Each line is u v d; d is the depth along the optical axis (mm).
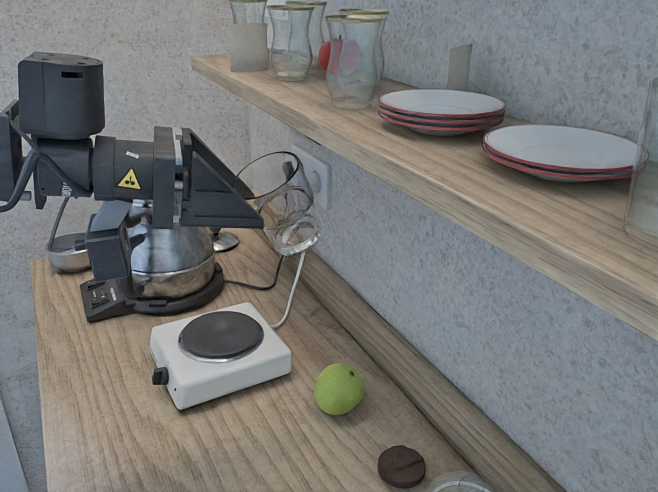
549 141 445
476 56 604
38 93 472
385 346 853
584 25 480
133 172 521
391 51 743
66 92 475
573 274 298
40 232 1192
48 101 476
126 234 582
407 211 780
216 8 1173
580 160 411
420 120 470
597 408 544
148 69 1160
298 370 868
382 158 448
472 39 604
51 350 902
